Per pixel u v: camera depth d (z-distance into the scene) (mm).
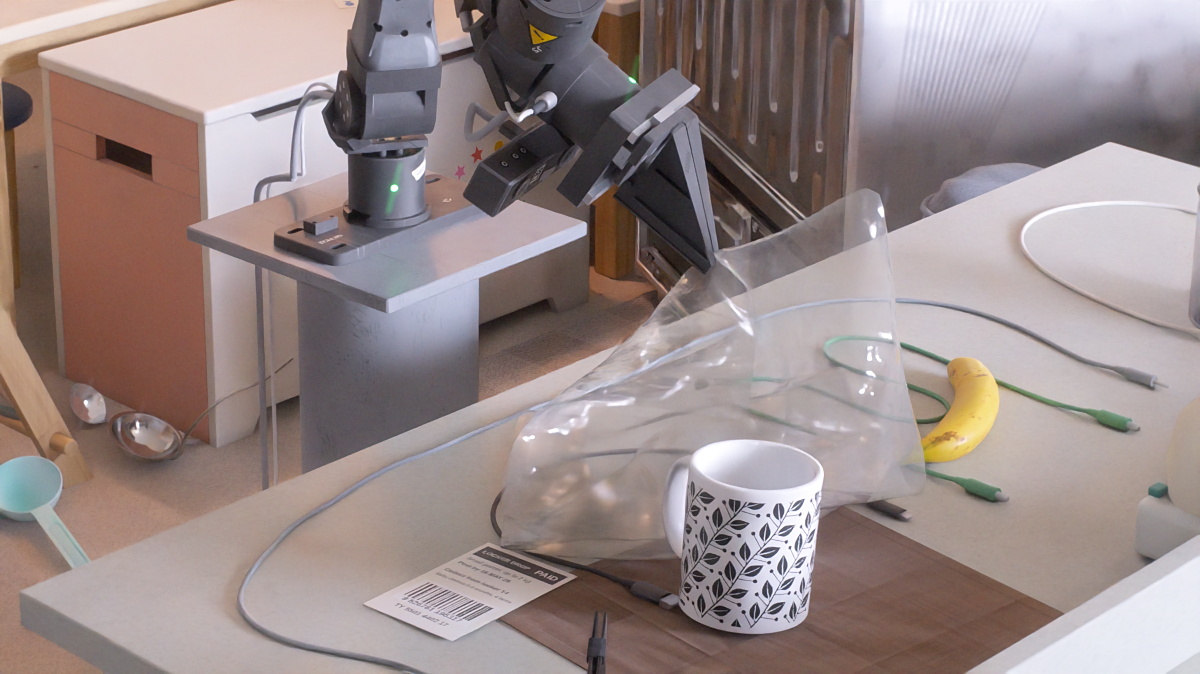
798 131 3664
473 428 2109
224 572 1904
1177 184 2591
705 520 1815
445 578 1899
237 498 3671
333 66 3785
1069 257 2428
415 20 2293
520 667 1798
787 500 1801
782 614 1830
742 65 3803
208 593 1877
